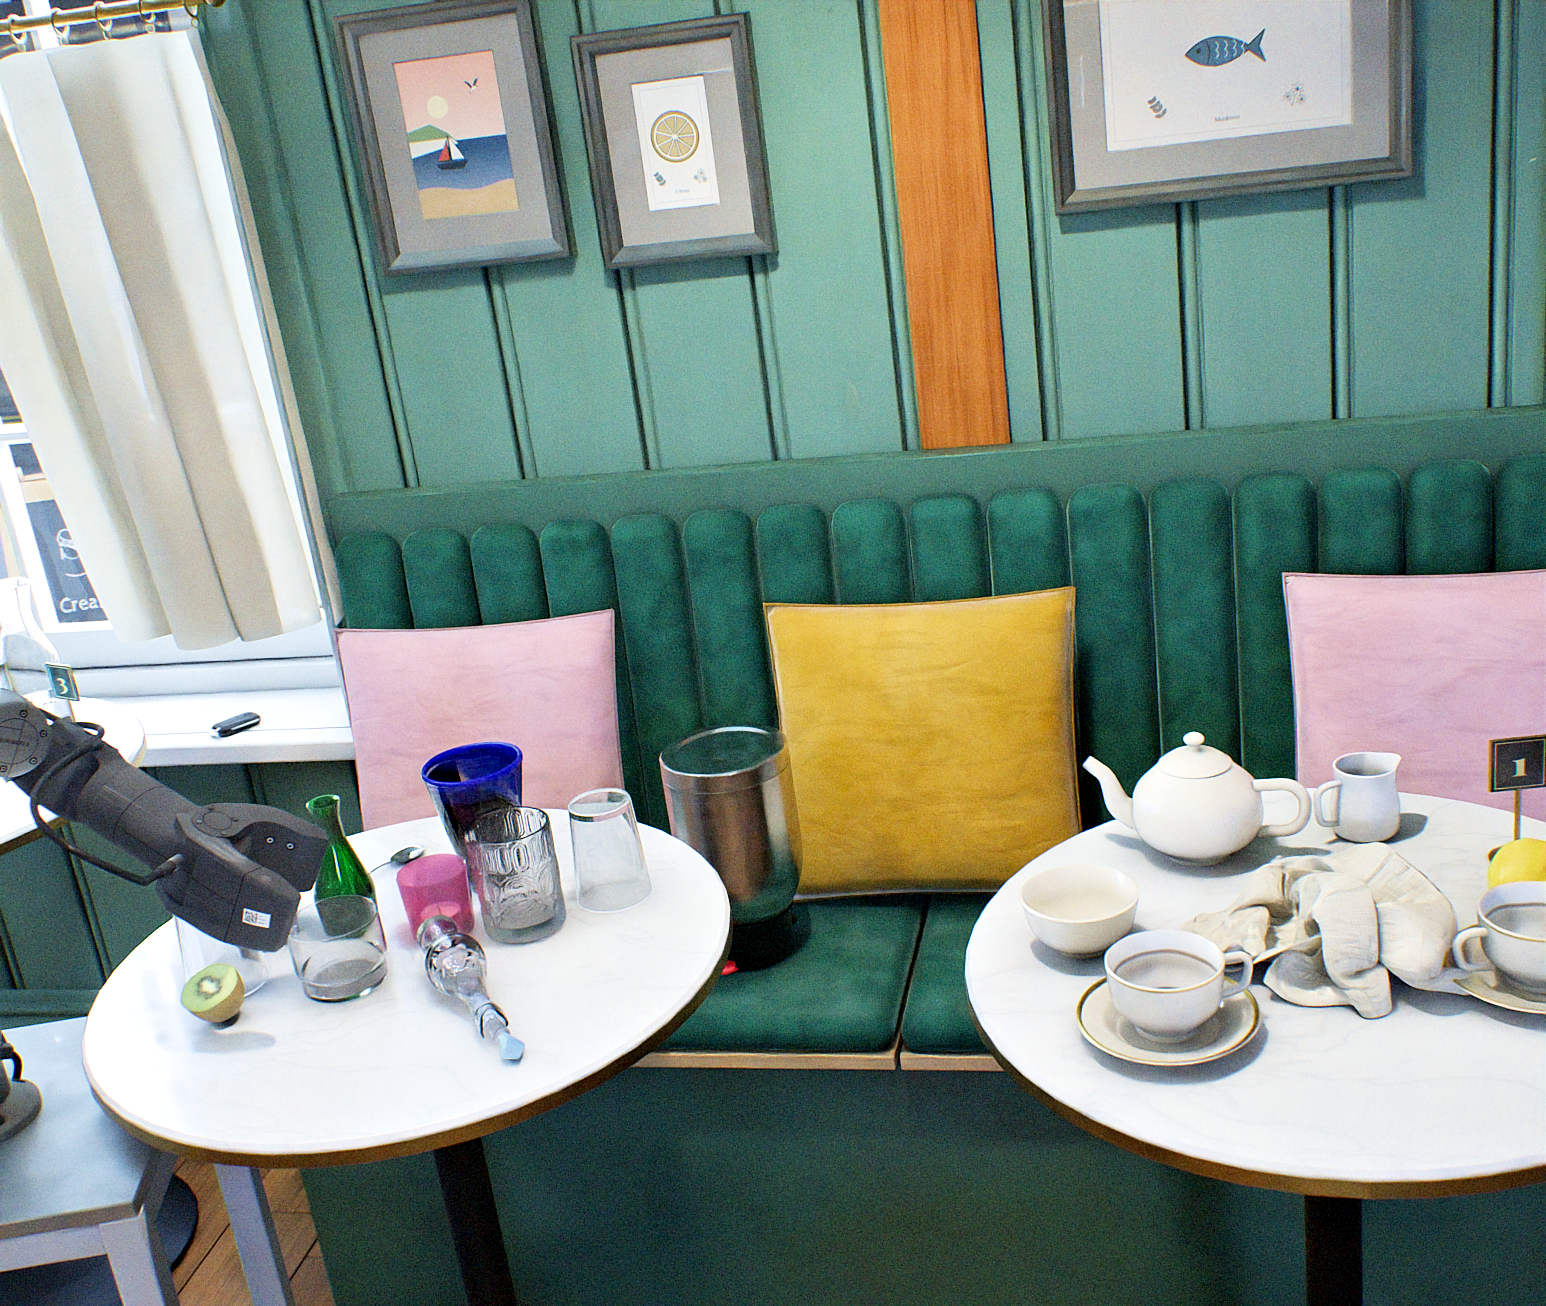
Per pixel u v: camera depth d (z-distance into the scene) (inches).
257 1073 57.52
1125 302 82.50
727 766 77.15
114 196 84.83
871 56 80.87
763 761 76.84
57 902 109.12
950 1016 75.40
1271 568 81.61
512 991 60.40
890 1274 81.28
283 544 92.54
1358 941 52.84
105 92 83.53
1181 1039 52.16
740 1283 83.33
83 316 86.24
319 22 85.62
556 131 84.74
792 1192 80.73
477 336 89.79
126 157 84.72
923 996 77.10
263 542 92.00
